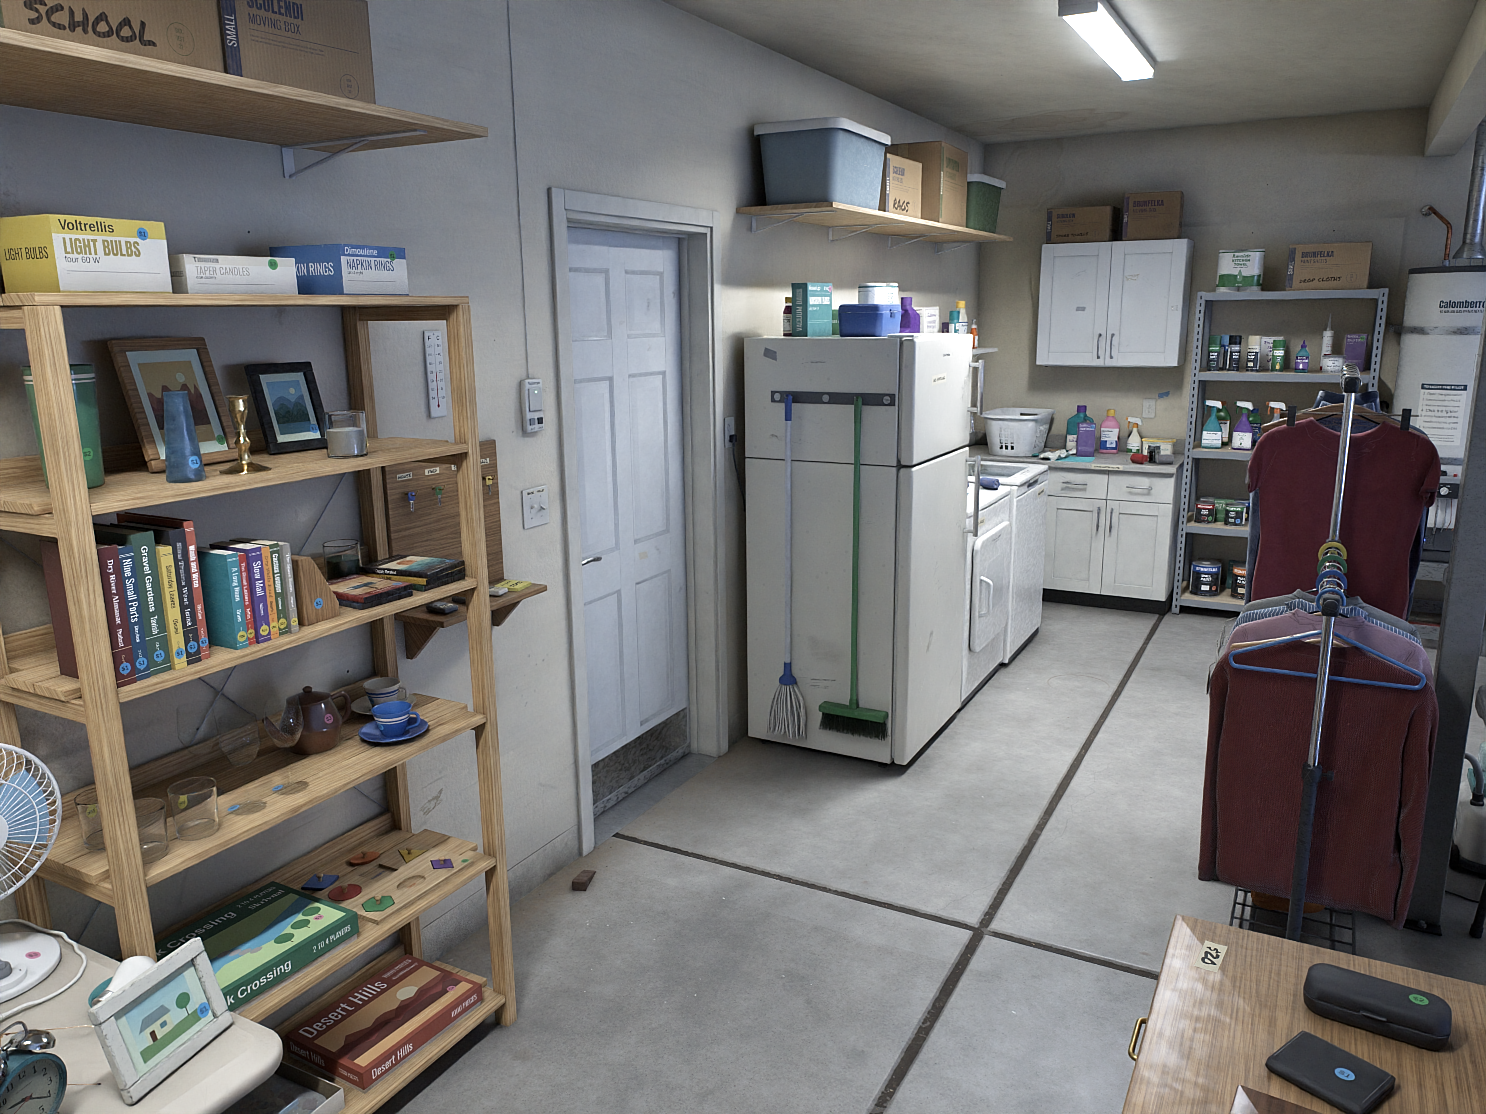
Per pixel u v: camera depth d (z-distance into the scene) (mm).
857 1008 2791
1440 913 3100
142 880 1814
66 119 1943
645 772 4117
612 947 3072
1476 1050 1348
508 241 2997
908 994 2845
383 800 2785
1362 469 3087
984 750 4404
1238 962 1535
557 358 3226
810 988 2875
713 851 3610
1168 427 6545
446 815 3000
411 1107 2462
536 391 3121
